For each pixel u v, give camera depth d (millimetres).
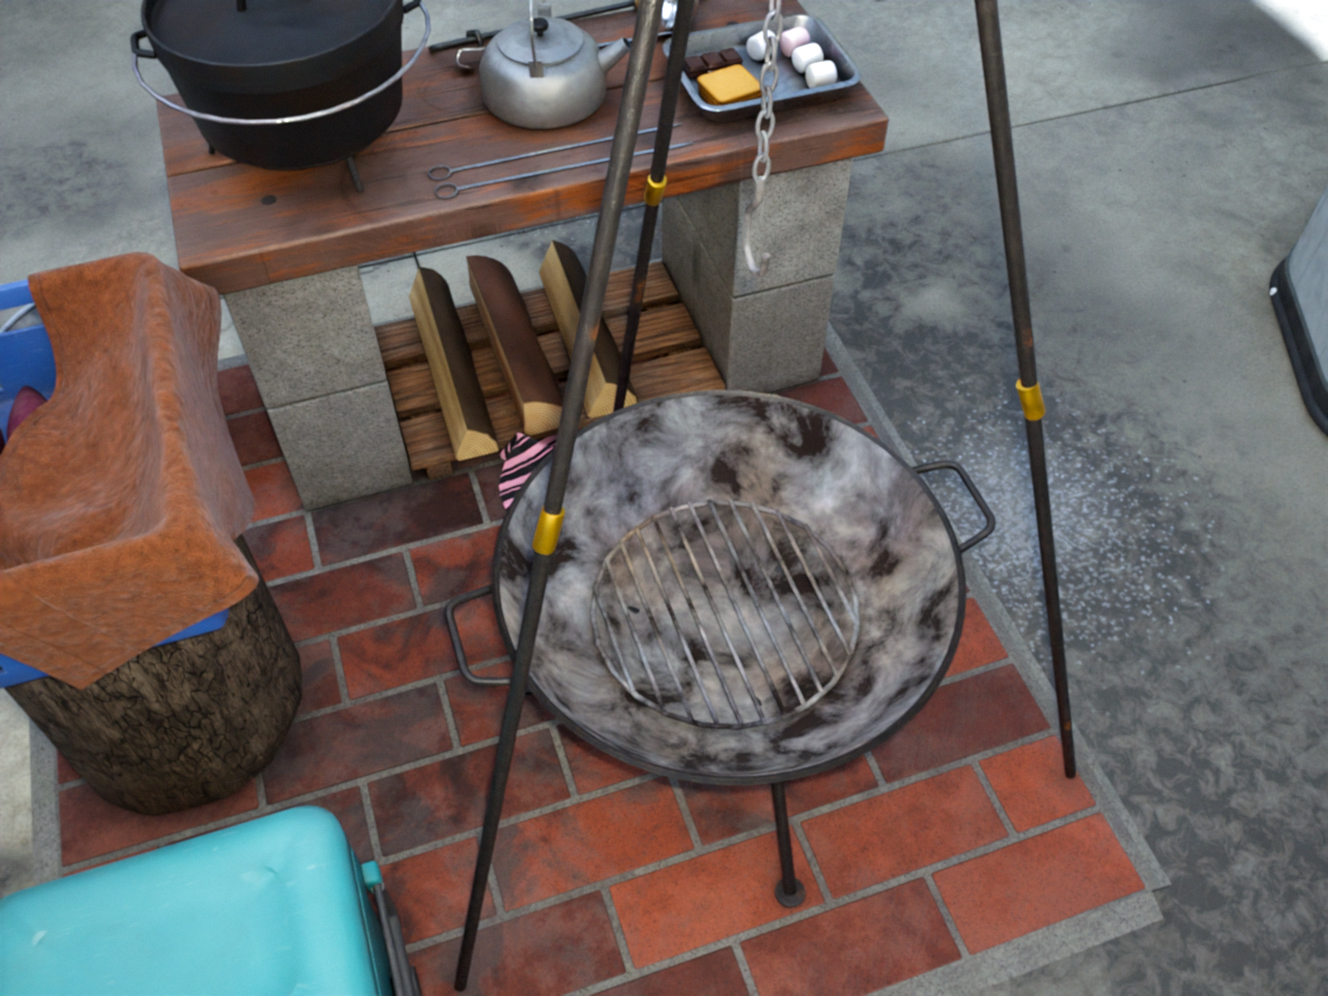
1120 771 1408
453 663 1477
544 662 1164
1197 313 1888
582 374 761
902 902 1299
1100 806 1370
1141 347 1841
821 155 1416
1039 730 1427
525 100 1352
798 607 1290
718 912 1291
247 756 1343
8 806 1369
